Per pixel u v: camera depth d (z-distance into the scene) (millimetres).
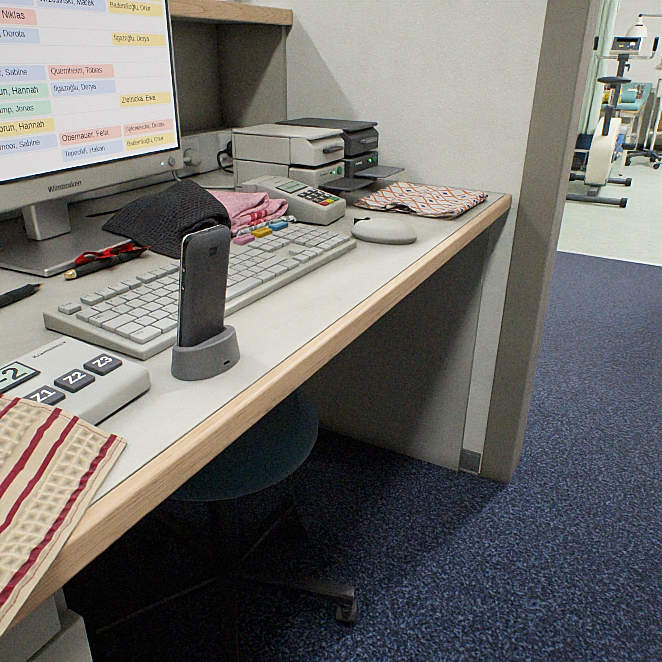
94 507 396
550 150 1227
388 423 1664
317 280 794
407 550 1355
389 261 870
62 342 543
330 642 1141
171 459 445
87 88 866
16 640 377
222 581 1121
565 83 1171
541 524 1436
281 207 1031
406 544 1371
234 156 1205
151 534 1320
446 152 1340
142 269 823
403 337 1541
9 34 746
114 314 627
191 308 531
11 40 749
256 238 896
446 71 1279
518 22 1182
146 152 998
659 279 3024
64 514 385
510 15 1184
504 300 1401
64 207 915
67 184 869
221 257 536
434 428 1597
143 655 1111
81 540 378
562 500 1514
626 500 1517
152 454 449
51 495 399
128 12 908
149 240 910
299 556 1334
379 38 1320
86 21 843
